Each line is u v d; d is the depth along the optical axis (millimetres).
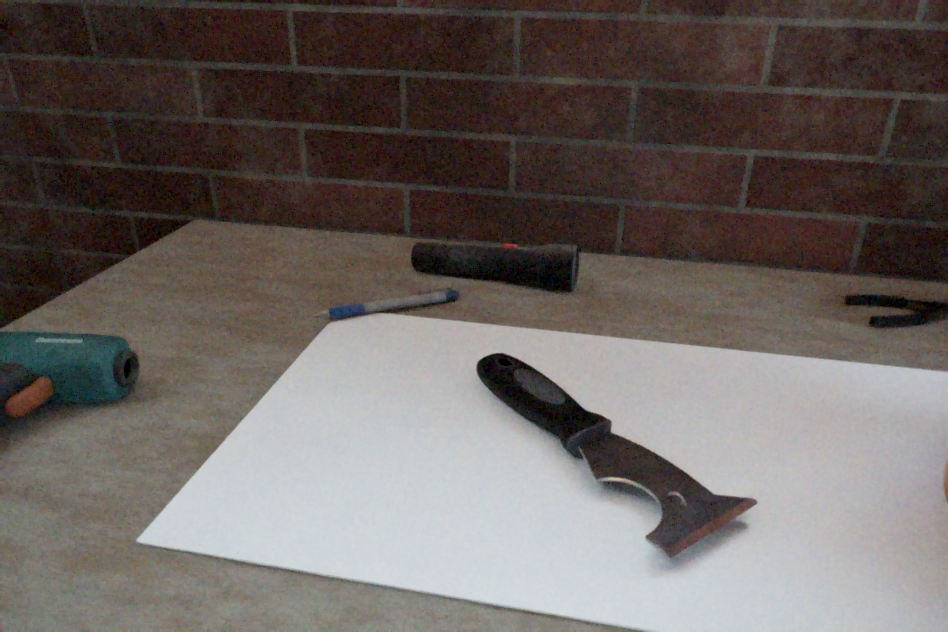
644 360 575
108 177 895
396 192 827
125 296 676
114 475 440
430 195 821
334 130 809
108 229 929
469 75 753
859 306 682
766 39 683
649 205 776
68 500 419
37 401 481
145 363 564
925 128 690
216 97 820
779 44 683
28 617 344
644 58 712
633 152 754
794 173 732
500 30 727
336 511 411
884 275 759
